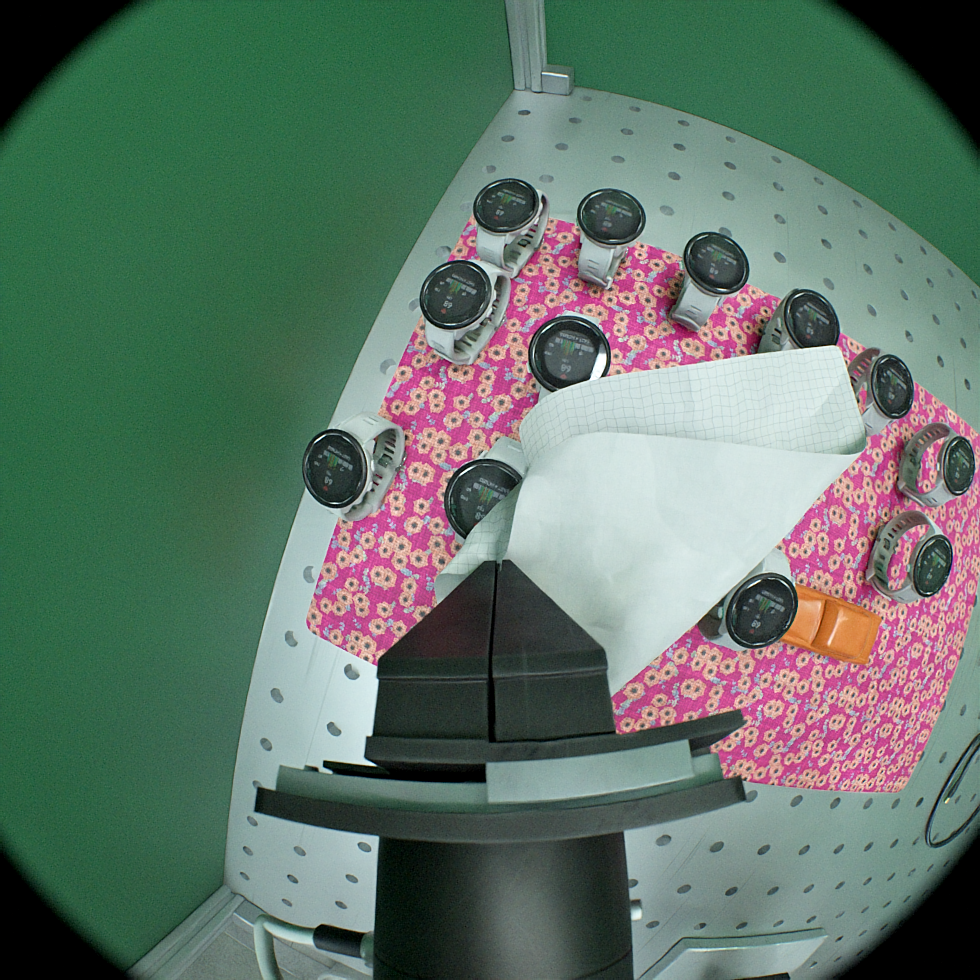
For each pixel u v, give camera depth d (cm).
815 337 17.9
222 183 11.5
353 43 12.1
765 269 24.7
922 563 15.2
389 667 8.5
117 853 11.9
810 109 18.9
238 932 89.9
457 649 9.0
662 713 22.4
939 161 13.1
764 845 20.2
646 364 25.1
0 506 7.2
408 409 26.8
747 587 16.9
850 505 21.9
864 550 21.3
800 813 19.4
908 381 16.1
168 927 15.0
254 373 18.8
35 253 5.9
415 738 7.1
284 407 22.3
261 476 22.3
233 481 20.0
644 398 18.9
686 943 18.0
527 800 6.1
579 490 17.8
